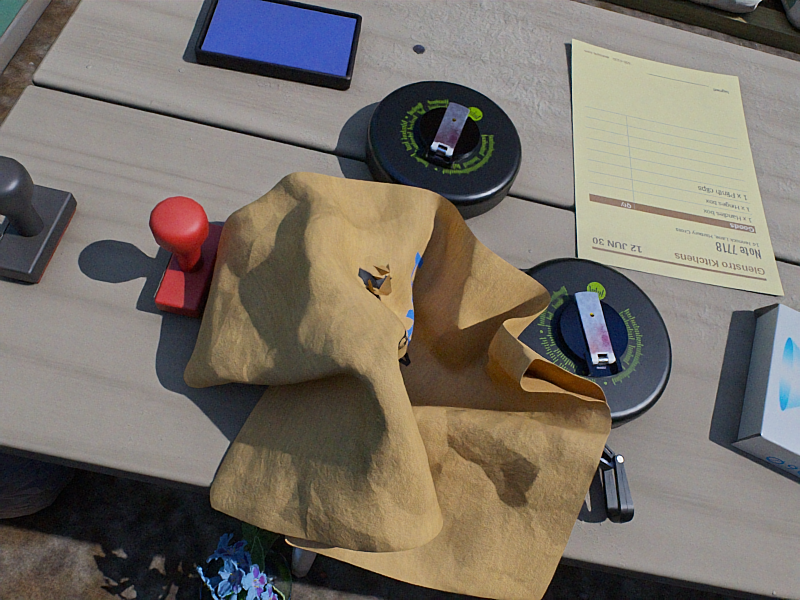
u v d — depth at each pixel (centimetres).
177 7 43.5
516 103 44.5
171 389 31.2
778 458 34.0
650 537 31.7
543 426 28.4
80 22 41.4
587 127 44.5
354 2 46.7
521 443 28.2
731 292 39.8
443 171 37.3
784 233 43.0
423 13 47.4
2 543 90.9
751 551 32.2
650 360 33.6
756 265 41.0
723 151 45.7
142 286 33.5
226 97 40.5
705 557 31.7
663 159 44.3
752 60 51.4
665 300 38.7
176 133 38.5
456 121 38.5
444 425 29.1
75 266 33.4
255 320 28.1
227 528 96.8
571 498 28.0
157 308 33.1
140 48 41.2
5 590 88.2
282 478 27.6
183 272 32.5
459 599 97.5
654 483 33.1
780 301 40.1
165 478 29.6
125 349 31.8
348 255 27.9
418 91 40.0
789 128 48.2
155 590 91.4
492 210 39.7
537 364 27.6
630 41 49.9
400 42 45.5
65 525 93.3
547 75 46.4
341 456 26.0
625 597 101.6
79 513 94.4
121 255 34.1
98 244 34.2
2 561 89.8
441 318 32.7
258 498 28.0
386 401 23.7
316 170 38.9
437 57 45.4
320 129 40.5
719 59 50.7
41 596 88.6
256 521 28.0
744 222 42.7
